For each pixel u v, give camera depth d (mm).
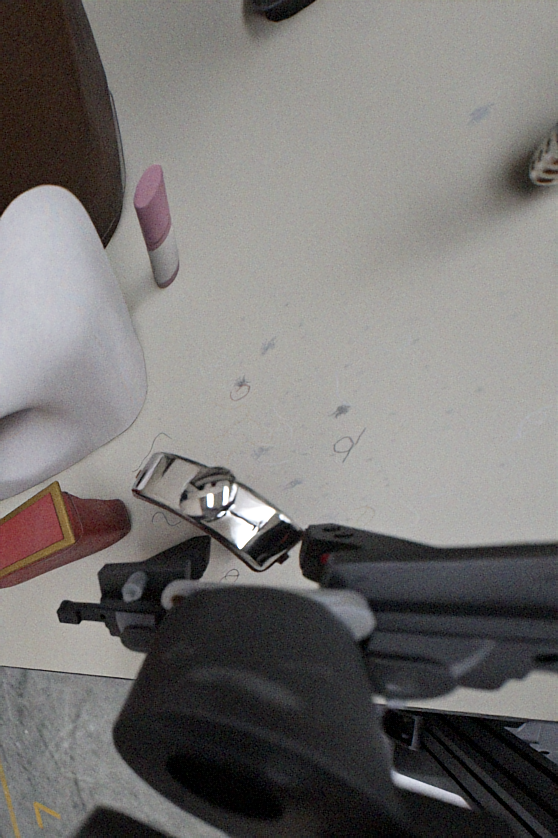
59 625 363
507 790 264
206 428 213
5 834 2545
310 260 162
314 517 189
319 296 163
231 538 129
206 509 118
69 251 121
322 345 167
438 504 157
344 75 140
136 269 213
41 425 238
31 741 1870
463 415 145
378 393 160
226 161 171
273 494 199
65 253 121
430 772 365
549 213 120
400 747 431
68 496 192
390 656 68
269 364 183
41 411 223
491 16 116
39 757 1862
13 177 161
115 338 160
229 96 164
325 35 140
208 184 178
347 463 174
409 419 155
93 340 148
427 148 132
